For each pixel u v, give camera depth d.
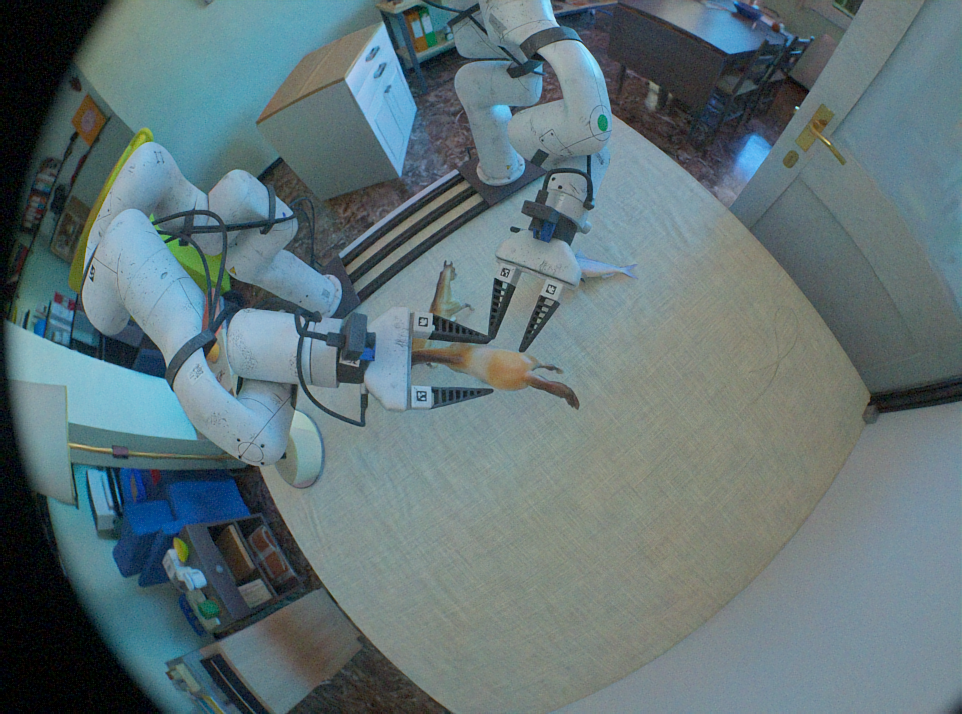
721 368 0.648
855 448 0.574
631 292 0.696
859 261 0.635
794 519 0.540
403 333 0.324
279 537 1.057
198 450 0.722
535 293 0.693
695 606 0.490
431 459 0.590
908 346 0.571
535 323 0.407
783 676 0.208
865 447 0.540
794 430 0.604
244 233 0.363
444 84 1.979
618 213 0.755
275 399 0.242
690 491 0.574
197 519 0.645
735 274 0.714
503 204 0.760
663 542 0.543
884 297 0.601
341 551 0.511
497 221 0.745
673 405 0.626
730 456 0.593
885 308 0.612
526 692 0.413
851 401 0.619
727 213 0.766
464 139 1.764
